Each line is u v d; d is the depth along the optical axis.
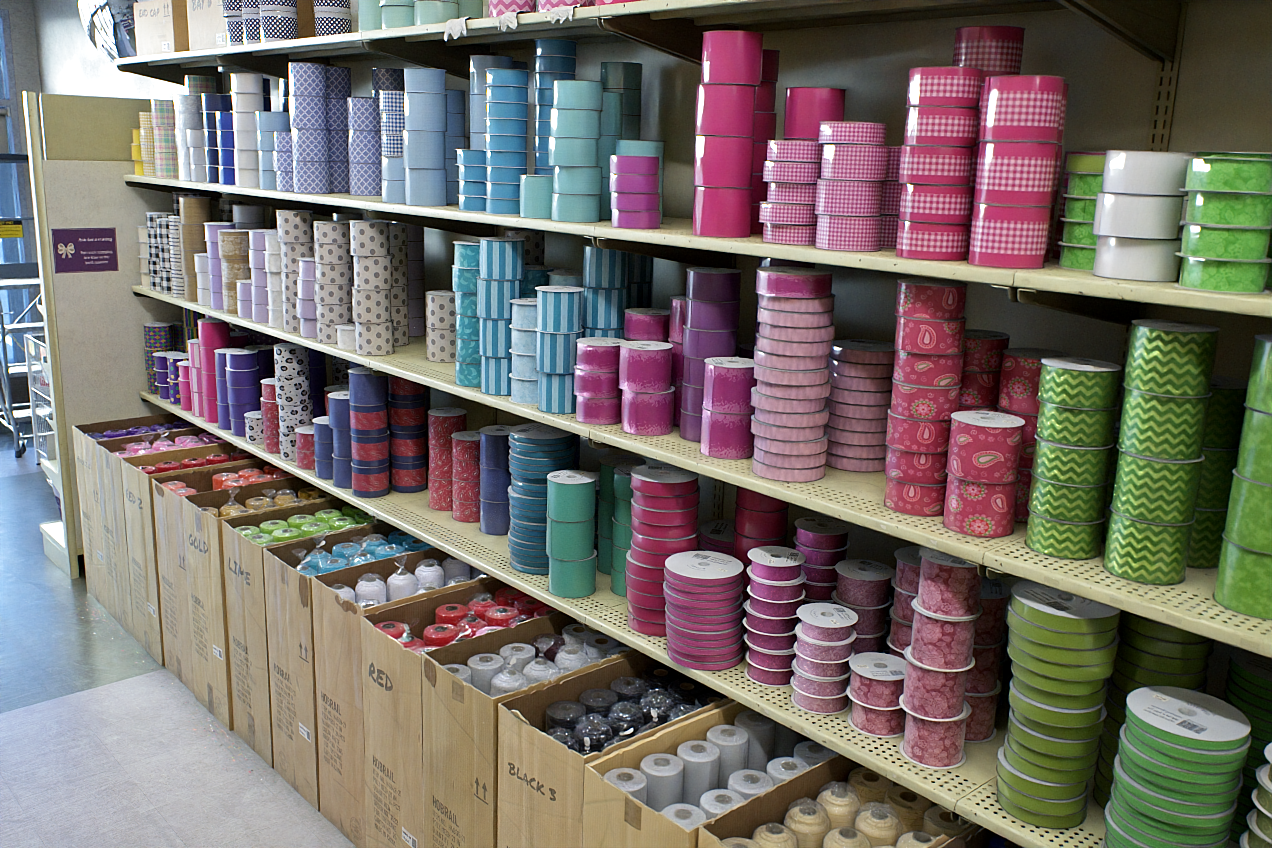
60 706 3.973
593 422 2.751
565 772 2.359
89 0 5.781
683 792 2.393
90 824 3.301
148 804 3.409
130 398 5.125
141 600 4.376
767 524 2.620
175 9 4.495
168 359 4.848
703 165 2.352
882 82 2.504
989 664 2.235
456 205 3.292
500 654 2.869
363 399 3.615
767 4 2.288
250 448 4.253
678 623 2.543
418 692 2.793
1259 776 1.711
